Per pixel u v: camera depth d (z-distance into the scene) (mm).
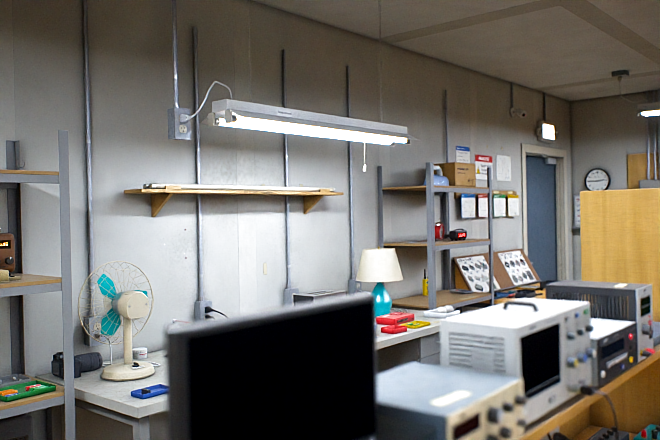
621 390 1866
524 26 4001
